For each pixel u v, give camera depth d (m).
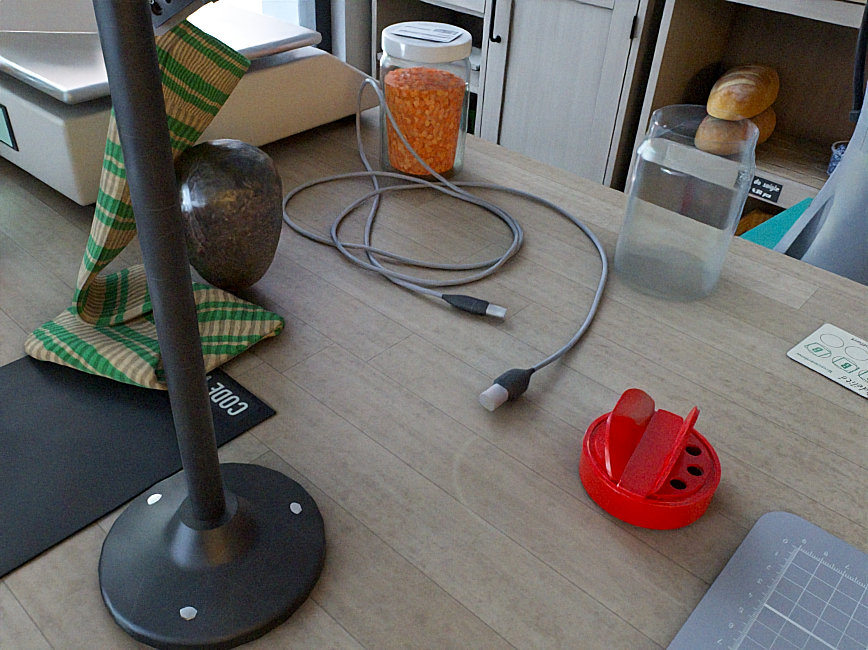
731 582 0.332
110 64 0.201
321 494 0.364
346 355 0.452
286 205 0.603
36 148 0.562
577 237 0.586
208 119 0.449
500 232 0.585
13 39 0.590
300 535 0.331
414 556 0.338
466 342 0.469
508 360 0.456
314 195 0.619
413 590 0.324
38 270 0.508
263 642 0.301
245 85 0.621
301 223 0.580
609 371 0.453
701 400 0.436
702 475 0.361
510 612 0.318
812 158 1.796
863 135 0.721
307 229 0.573
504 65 1.986
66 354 0.416
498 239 0.576
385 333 0.472
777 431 0.418
